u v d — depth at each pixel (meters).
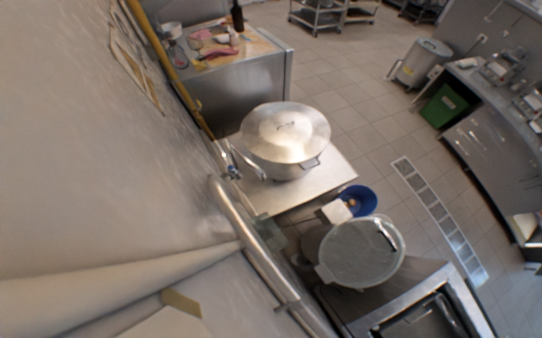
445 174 1.841
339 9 2.216
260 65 1.194
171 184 0.231
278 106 1.080
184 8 1.172
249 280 0.254
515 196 1.321
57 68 0.092
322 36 2.674
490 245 1.537
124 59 0.283
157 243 0.122
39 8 0.074
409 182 1.805
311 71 2.330
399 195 1.762
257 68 1.210
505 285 1.344
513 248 1.501
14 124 0.052
